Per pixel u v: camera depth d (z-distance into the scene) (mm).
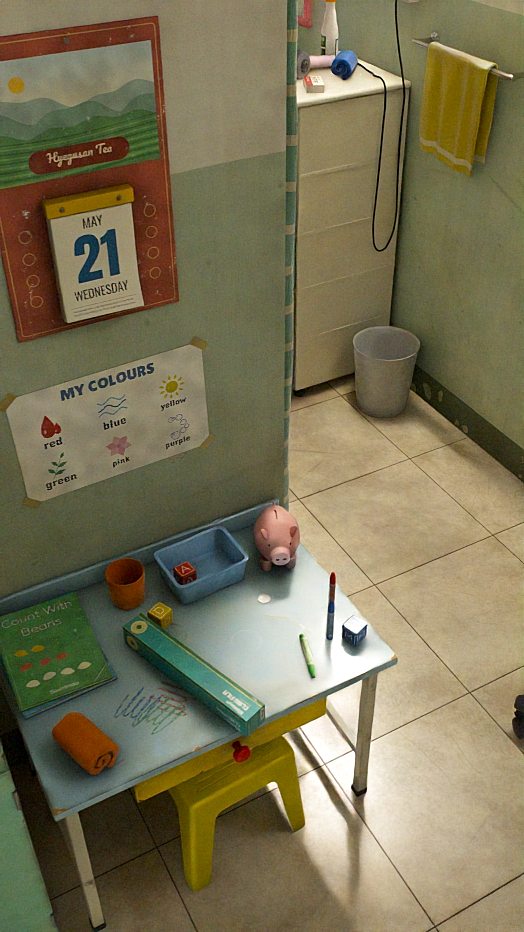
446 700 2155
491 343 2712
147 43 1309
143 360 1608
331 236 2813
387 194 2829
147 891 1805
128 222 1426
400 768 2014
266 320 1693
